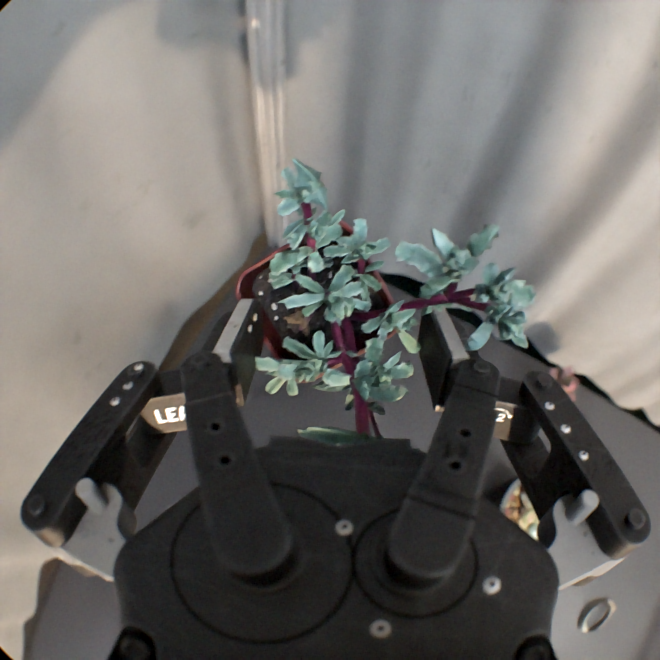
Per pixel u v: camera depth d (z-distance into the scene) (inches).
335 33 11.23
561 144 10.56
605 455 2.47
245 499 1.98
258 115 14.36
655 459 17.91
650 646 9.99
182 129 11.88
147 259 14.76
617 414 19.55
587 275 15.11
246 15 10.57
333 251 4.92
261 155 16.62
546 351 20.85
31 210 7.61
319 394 19.17
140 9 6.39
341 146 16.77
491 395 3.27
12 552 8.69
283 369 4.68
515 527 2.09
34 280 8.78
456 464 2.40
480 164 14.05
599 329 16.56
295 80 13.73
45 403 10.46
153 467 3.35
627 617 12.16
